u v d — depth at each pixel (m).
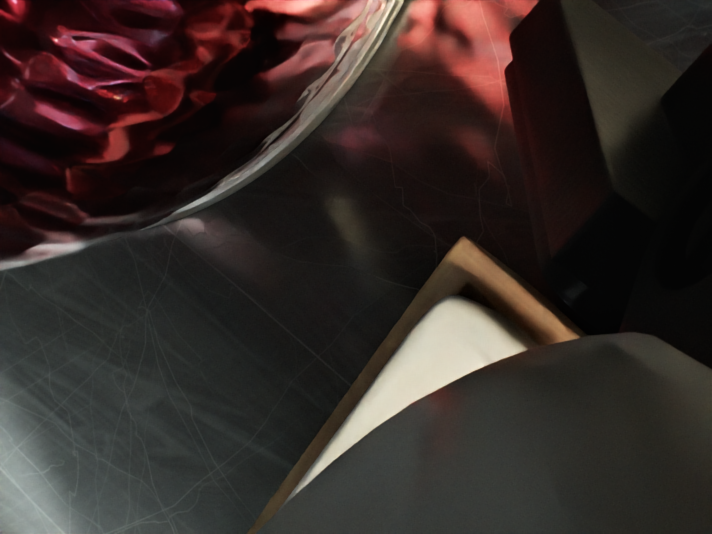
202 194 0.422
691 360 0.069
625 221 0.104
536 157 0.117
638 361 0.068
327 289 0.441
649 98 0.128
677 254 0.101
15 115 0.365
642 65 0.135
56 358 0.479
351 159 0.434
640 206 0.105
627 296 0.106
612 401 0.065
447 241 0.425
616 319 0.108
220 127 0.387
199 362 0.460
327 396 0.445
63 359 0.478
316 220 0.440
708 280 0.093
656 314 0.096
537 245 0.112
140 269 0.464
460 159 0.421
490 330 0.370
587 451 0.063
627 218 0.104
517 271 0.419
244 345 0.453
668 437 0.062
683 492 0.059
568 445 0.064
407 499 0.069
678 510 0.059
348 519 0.072
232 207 0.450
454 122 0.421
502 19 0.413
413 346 0.378
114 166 0.381
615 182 0.105
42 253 0.411
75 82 0.362
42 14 0.352
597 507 0.060
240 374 0.455
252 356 0.453
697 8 0.393
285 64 0.387
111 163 0.380
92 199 0.389
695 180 0.102
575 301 0.108
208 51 0.369
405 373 0.380
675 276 0.100
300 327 0.446
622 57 0.132
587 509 0.060
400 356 0.379
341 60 0.418
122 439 0.473
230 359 0.456
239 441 0.457
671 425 0.063
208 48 0.368
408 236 0.430
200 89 0.375
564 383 0.067
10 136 0.369
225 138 0.393
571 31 0.127
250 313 0.451
